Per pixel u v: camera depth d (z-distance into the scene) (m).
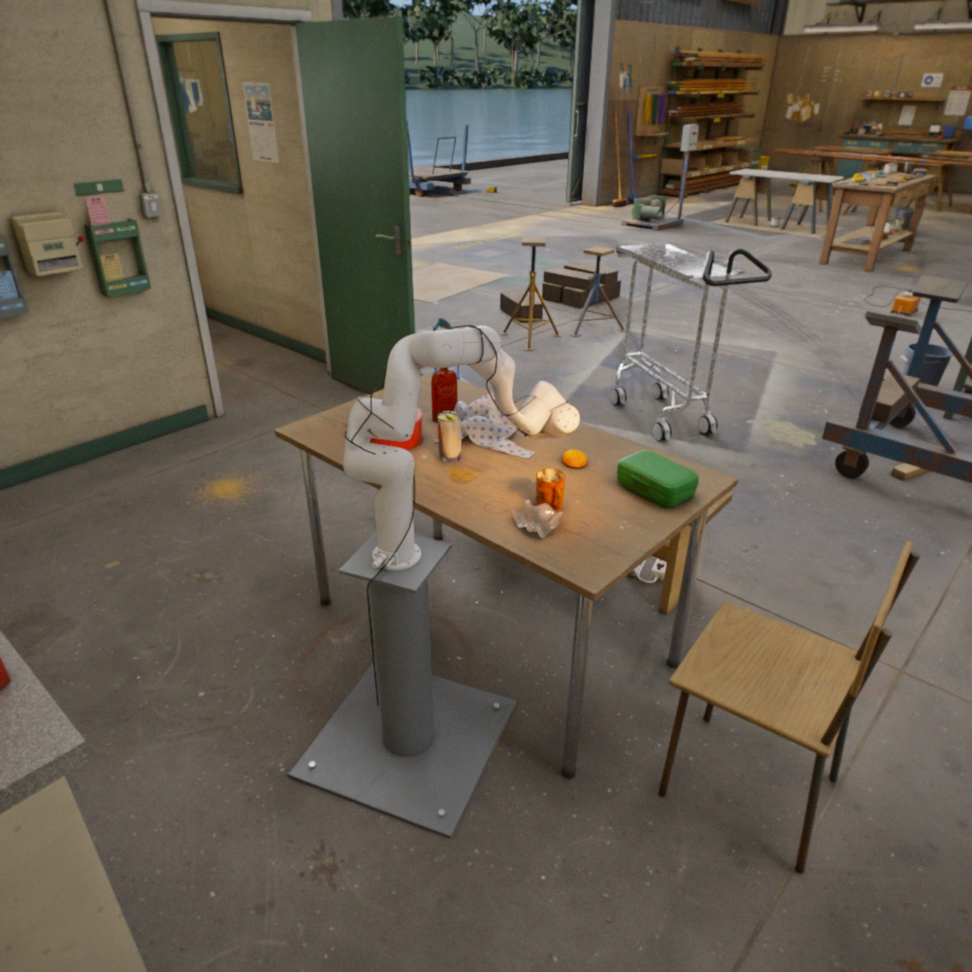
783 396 4.602
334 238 4.252
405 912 1.762
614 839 1.933
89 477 3.637
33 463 3.590
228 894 1.798
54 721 1.113
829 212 9.511
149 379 3.898
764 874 1.851
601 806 2.020
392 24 3.357
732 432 4.135
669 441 4.030
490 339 1.717
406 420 1.713
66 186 3.304
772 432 4.136
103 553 3.065
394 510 1.762
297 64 3.981
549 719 2.291
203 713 2.304
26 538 3.160
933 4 12.086
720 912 1.766
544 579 2.924
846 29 12.440
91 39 3.186
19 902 1.091
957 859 1.889
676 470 2.030
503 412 1.879
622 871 1.856
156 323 3.824
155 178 3.577
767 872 1.855
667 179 12.340
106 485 3.568
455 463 2.217
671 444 3.997
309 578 2.922
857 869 1.864
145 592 2.837
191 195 5.493
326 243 4.325
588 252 5.471
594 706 2.339
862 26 12.260
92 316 3.575
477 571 2.969
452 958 1.671
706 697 1.780
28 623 2.675
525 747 2.195
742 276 7.333
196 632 2.637
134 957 1.308
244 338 5.544
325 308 4.578
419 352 1.702
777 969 1.654
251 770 2.118
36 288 3.353
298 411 4.358
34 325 3.398
